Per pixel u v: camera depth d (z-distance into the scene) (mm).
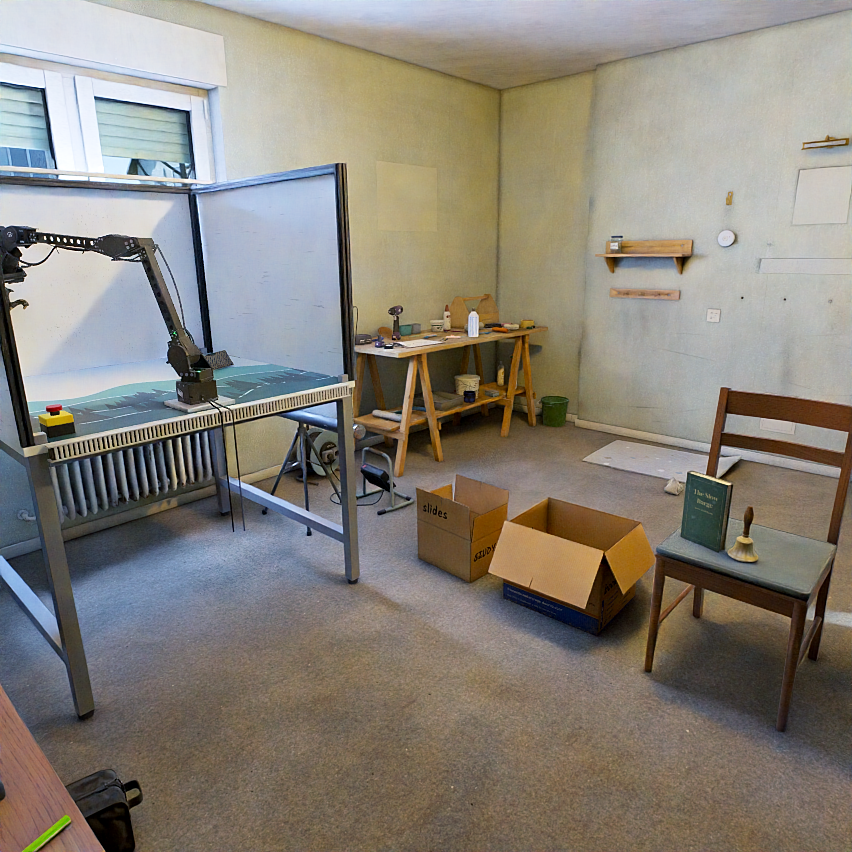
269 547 2926
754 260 3777
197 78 3087
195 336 3054
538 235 4860
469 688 1965
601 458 4064
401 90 4082
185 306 2990
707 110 3778
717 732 1770
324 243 2343
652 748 1717
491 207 4983
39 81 2676
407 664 2084
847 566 2679
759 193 3683
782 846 1426
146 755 1713
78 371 2640
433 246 4567
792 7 3188
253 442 3718
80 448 1666
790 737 1746
